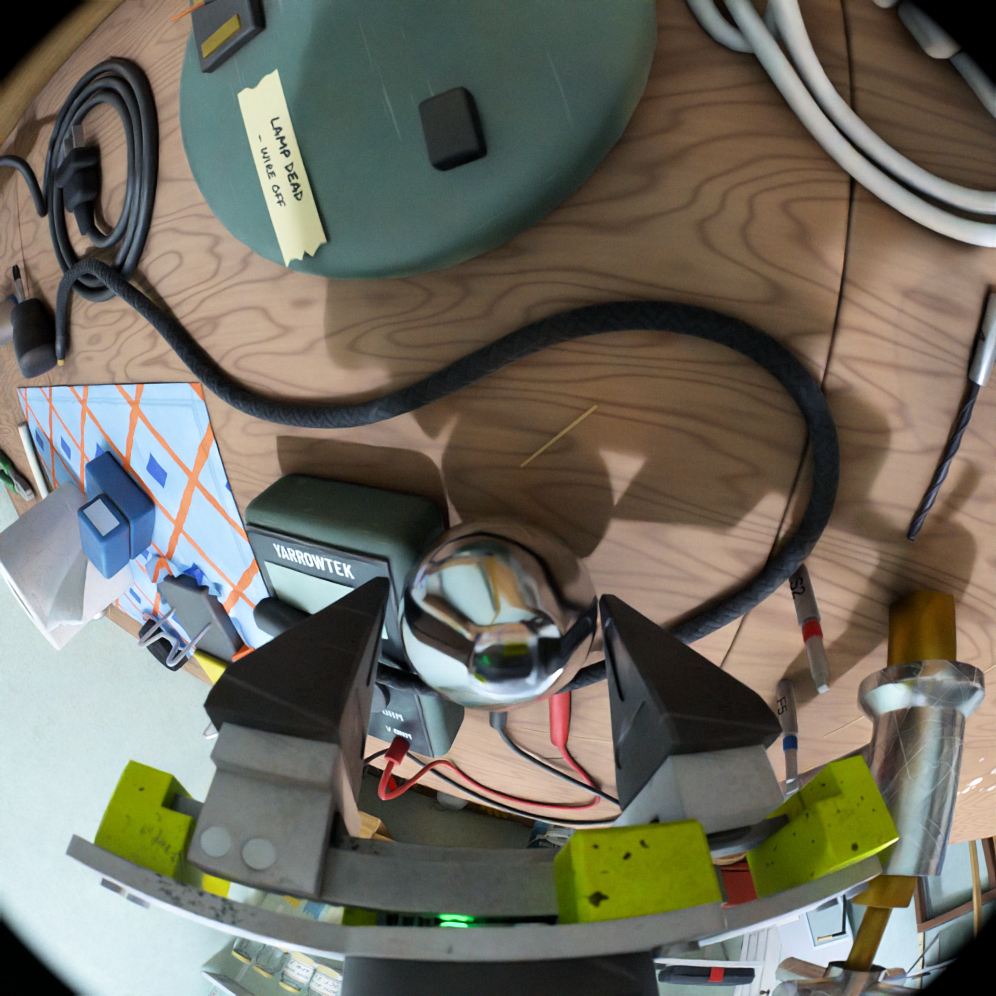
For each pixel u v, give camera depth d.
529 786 0.273
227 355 0.165
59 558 0.253
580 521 0.153
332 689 0.080
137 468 0.234
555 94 0.073
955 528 0.105
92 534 0.207
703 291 0.104
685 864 0.053
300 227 0.104
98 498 0.217
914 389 0.093
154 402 0.196
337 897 0.054
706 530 0.139
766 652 0.156
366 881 0.057
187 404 0.187
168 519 0.247
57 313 0.178
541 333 0.117
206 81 0.084
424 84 0.077
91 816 0.565
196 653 0.310
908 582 0.121
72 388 0.222
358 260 0.107
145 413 0.203
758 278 0.097
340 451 0.171
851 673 0.147
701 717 0.081
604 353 0.122
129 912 0.578
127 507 0.229
